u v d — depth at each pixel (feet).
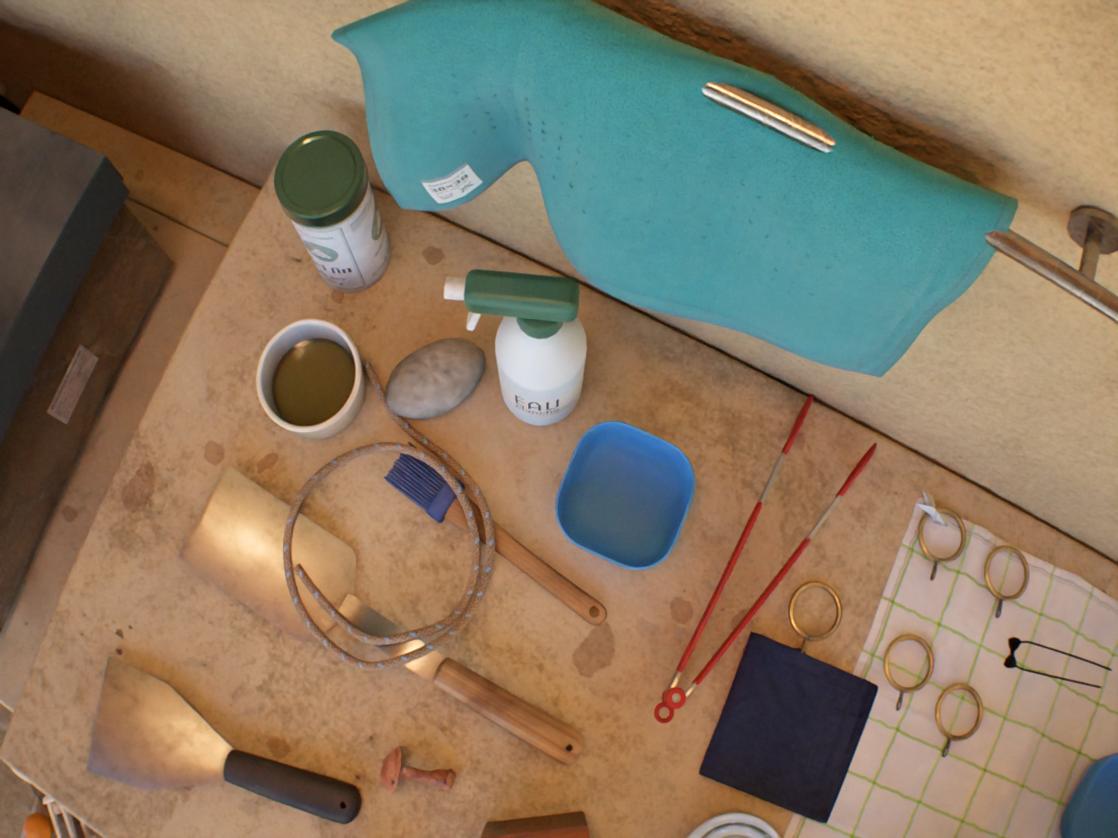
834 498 2.669
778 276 1.727
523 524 2.644
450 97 1.634
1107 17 1.047
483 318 2.764
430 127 1.707
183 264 3.281
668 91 1.460
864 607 2.606
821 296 1.692
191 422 2.691
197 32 2.388
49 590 3.030
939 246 1.451
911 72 1.374
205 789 2.474
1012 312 1.820
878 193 1.425
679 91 1.460
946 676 2.555
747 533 2.566
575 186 1.720
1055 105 1.255
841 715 2.526
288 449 2.678
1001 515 2.663
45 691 2.516
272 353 2.612
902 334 1.739
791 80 1.547
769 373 2.751
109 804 2.453
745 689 2.529
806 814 2.462
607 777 2.504
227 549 2.561
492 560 2.576
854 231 1.490
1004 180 1.480
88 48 2.818
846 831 2.471
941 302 1.587
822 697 2.538
